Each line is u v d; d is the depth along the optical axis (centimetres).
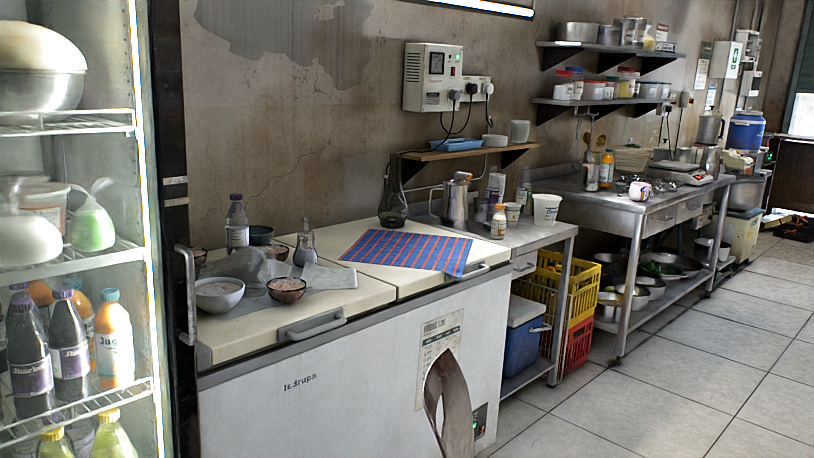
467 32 274.7
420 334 182.8
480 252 203.3
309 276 172.4
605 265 392.9
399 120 254.3
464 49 275.7
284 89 209.2
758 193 469.0
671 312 389.4
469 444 137.6
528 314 268.5
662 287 352.7
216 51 188.0
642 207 292.2
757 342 351.4
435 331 188.2
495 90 299.9
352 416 167.8
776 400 288.8
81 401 117.2
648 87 416.2
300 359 148.8
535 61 320.7
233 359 135.2
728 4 523.4
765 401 287.4
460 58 257.0
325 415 159.7
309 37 212.1
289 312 148.2
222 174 198.6
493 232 240.7
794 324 380.0
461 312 196.6
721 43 512.8
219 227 201.9
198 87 186.2
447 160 283.7
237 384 136.2
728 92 575.6
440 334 190.5
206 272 172.1
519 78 313.1
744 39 548.9
